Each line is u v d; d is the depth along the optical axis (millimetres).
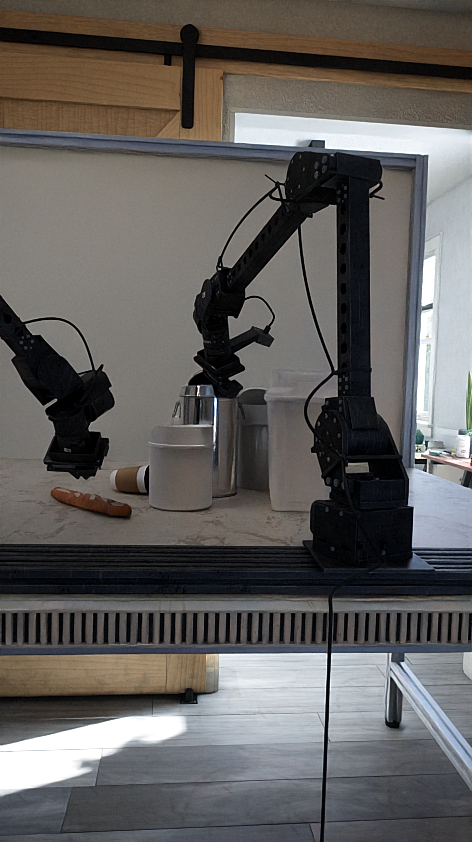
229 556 833
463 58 2251
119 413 2023
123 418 2025
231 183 2010
